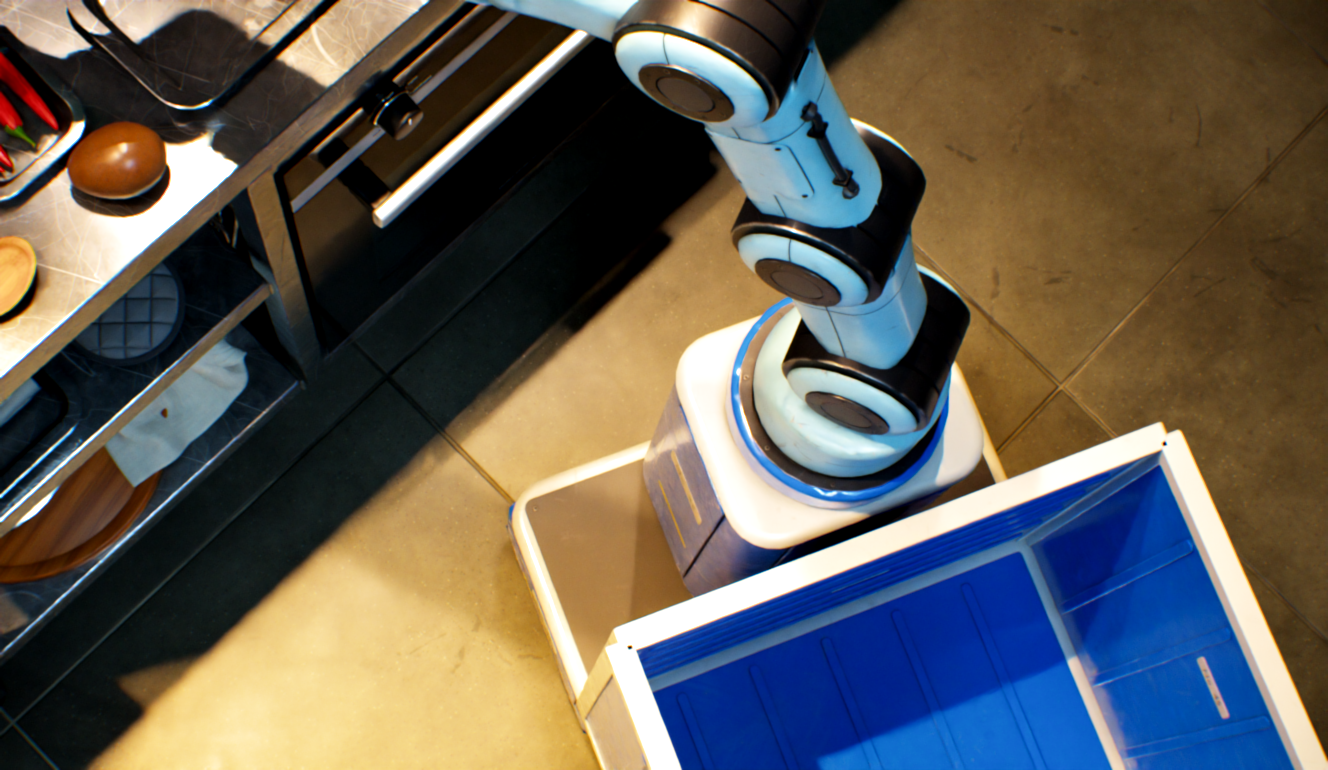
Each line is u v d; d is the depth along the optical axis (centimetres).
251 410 228.1
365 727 238.4
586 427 249.6
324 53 165.9
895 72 264.9
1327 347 261.0
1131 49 268.8
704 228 257.3
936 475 186.6
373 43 166.5
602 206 256.8
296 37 166.0
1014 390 255.7
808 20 122.1
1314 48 271.3
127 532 223.6
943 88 265.0
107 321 187.6
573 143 258.5
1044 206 262.2
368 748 237.9
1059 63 267.4
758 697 223.2
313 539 243.3
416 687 240.1
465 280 252.8
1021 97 265.7
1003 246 260.4
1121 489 197.6
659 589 227.1
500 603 243.4
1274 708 179.6
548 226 255.7
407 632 241.6
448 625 242.2
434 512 245.4
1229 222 264.0
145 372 189.6
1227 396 258.1
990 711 225.1
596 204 256.8
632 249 255.8
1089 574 214.4
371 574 242.9
